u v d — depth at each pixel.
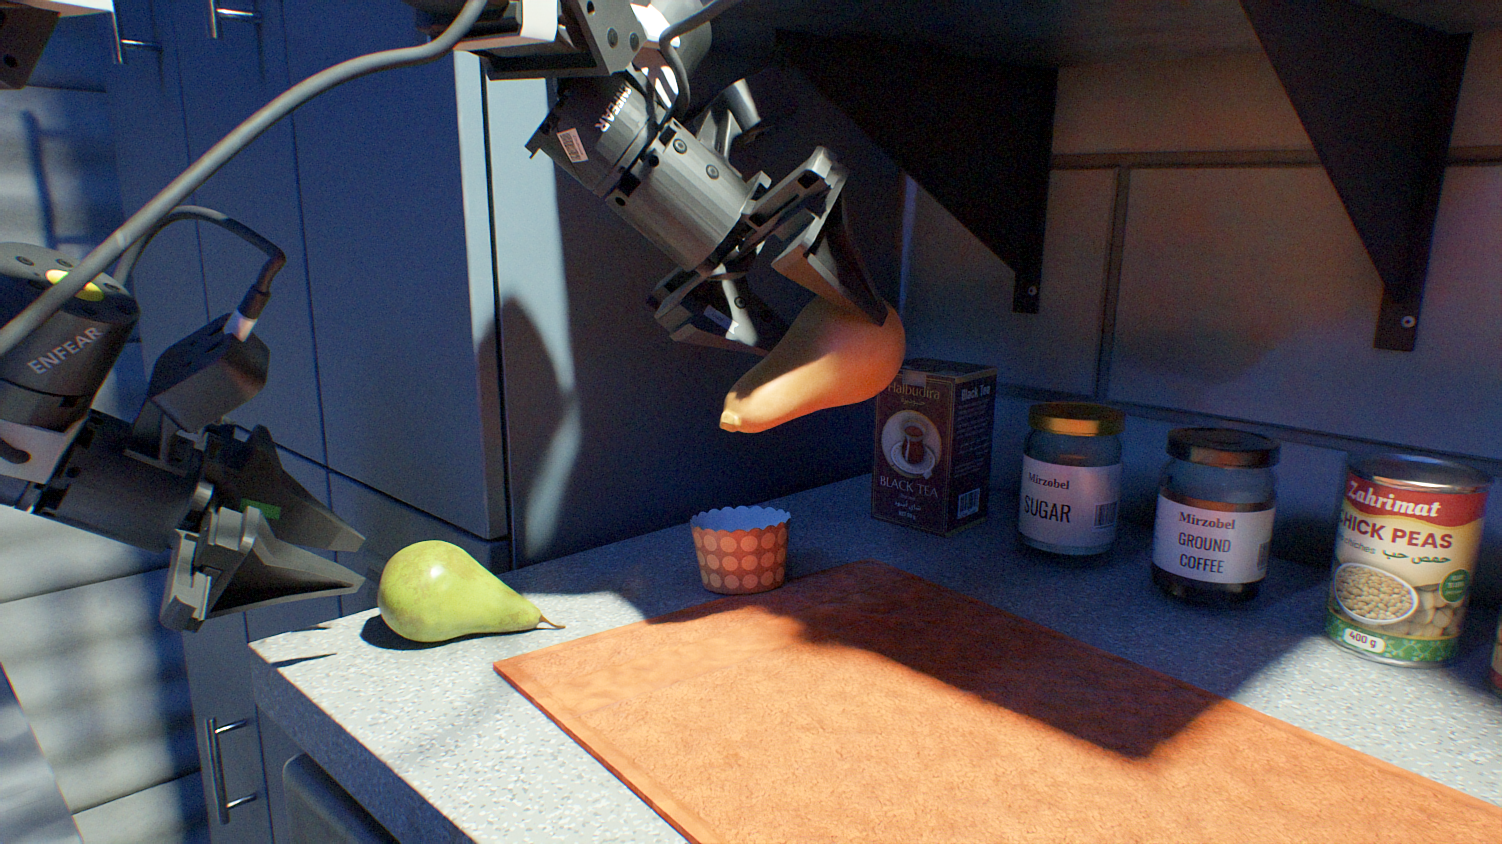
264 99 0.900
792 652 0.609
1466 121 0.673
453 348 0.735
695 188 0.537
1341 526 0.633
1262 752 0.508
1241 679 0.594
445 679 0.583
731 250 0.559
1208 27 0.641
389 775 0.499
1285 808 0.462
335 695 0.565
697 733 0.518
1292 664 0.613
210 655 1.330
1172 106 0.804
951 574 0.749
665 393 0.835
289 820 0.628
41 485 0.490
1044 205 0.891
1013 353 0.941
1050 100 0.872
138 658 1.481
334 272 0.857
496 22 0.452
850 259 0.560
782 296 0.907
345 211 0.822
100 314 0.470
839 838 0.437
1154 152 0.827
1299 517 0.789
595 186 0.540
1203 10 0.581
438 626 0.613
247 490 0.580
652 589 0.715
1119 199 0.854
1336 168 0.578
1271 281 0.775
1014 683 0.575
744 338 0.614
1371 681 0.592
